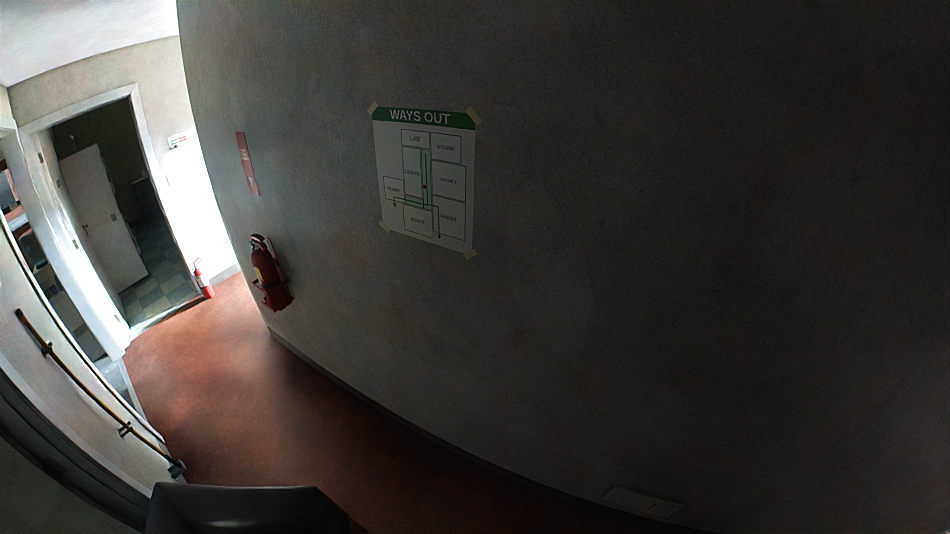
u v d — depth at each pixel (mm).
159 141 2032
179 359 1985
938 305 215
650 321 671
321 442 1591
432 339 1127
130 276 2730
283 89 933
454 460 1537
